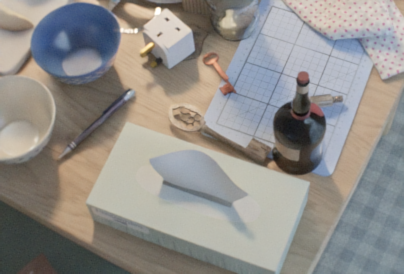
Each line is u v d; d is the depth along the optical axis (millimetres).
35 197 946
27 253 1184
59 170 966
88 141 987
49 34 1032
